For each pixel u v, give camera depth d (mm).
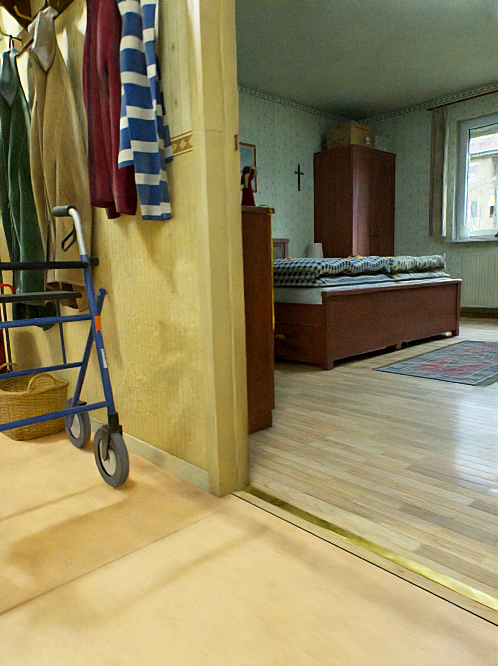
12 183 2058
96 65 1462
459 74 4932
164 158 1388
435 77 4993
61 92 1746
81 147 1706
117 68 1410
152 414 1668
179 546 1180
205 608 963
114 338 1806
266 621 923
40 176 1787
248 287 1871
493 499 1364
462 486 1448
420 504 1348
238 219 1371
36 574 1088
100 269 1820
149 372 1648
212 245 1316
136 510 1362
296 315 3195
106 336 1853
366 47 4248
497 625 897
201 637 888
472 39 4154
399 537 1190
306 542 1181
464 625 898
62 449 1846
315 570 1072
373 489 1446
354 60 4513
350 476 1538
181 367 1500
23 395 1905
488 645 850
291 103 5576
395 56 4452
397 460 1651
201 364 1421
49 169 1755
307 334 3146
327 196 5830
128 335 1724
